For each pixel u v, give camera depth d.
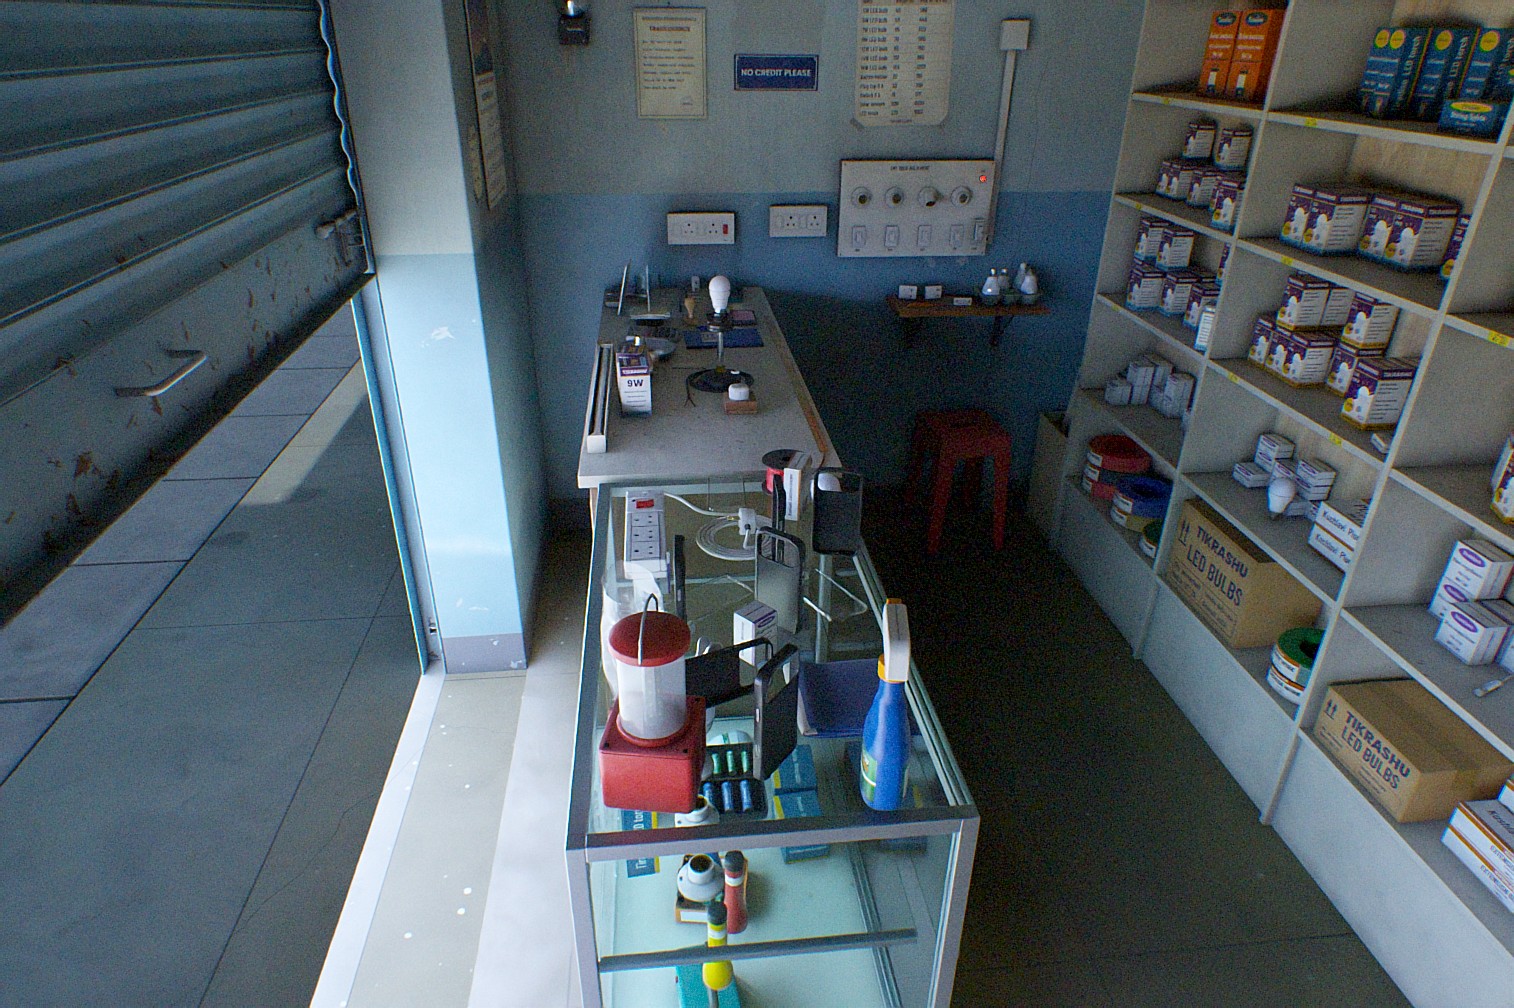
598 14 2.713
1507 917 1.636
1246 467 2.447
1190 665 2.530
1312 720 2.072
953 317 3.260
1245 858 2.126
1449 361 1.690
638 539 1.505
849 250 3.066
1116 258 2.892
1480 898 1.672
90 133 1.126
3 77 0.978
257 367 1.562
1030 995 1.819
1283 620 2.315
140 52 1.254
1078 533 3.179
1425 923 1.770
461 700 2.588
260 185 1.632
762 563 1.318
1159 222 2.776
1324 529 2.103
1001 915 1.982
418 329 2.229
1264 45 2.247
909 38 2.835
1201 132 2.659
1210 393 2.406
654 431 2.001
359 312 2.228
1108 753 2.429
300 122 1.836
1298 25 2.017
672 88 2.819
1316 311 2.163
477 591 2.576
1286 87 2.074
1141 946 1.919
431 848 2.124
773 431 2.009
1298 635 2.213
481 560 2.534
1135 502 2.846
